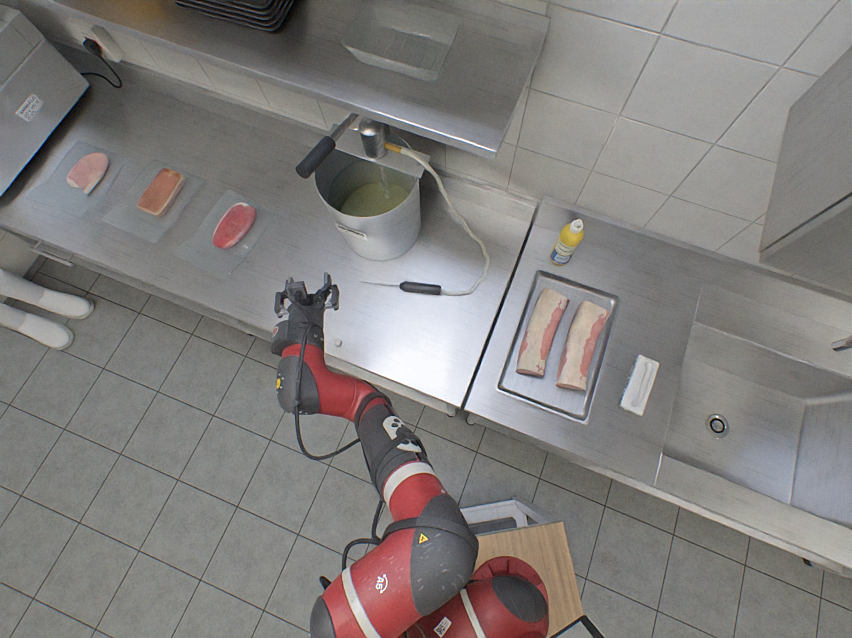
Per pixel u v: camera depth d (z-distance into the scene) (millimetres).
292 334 937
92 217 1508
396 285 1410
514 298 1414
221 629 1923
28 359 2279
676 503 1877
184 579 1980
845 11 677
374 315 1400
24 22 1403
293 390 870
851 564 1189
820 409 1511
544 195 1357
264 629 1922
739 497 1238
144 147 1591
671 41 807
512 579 928
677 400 1591
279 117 1506
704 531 2026
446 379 1338
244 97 1499
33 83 1479
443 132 816
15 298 2189
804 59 755
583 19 831
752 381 1610
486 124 820
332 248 1470
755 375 1566
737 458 1533
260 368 2258
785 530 1213
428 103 835
